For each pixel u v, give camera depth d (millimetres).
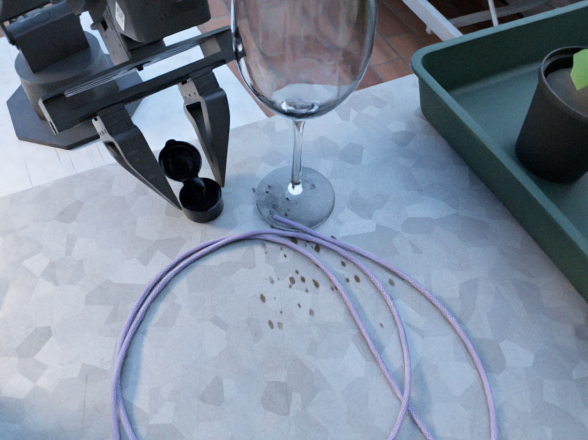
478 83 458
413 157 409
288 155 410
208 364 304
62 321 319
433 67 421
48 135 638
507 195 361
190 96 355
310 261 348
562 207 375
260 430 281
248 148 414
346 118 437
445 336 316
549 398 293
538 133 363
